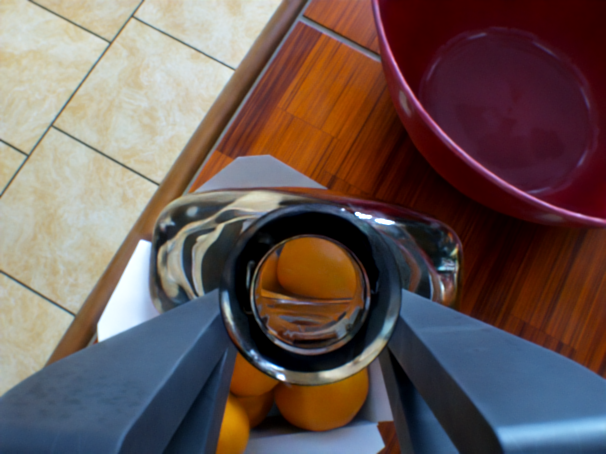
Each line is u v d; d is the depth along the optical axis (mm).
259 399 392
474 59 536
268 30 534
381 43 364
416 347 105
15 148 1418
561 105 532
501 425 73
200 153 497
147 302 384
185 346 101
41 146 1424
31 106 1446
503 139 518
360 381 380
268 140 504
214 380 123
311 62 526
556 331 485
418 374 105
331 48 531
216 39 1534
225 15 1554
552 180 512
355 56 531
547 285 494
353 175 503
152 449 83
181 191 487
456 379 87
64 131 1439
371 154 509
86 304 462
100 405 79
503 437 71
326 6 542
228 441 327
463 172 376
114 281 465
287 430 399
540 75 538
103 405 79
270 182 394
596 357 482
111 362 93
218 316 120
